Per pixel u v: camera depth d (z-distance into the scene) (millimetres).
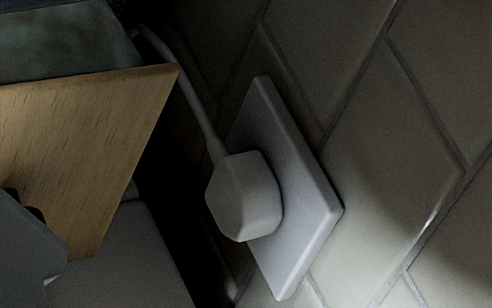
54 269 117
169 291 684
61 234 619
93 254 652
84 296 667
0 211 116
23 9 471
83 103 531
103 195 605
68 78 517
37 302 113
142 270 687
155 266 691
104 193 603
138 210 710
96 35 543
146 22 734
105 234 694
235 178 610
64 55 529
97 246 647
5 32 527
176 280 690
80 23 545
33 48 526
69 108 529
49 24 539
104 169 584
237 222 613
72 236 626
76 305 663
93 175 585
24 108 515
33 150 544
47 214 596
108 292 673
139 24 700
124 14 718
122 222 702
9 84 506
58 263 118
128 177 601
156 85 544
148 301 677
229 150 660
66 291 666
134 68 533
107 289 674
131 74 531
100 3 560
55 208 595
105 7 562
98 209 614
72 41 536
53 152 553
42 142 542
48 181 571
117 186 603
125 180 602
